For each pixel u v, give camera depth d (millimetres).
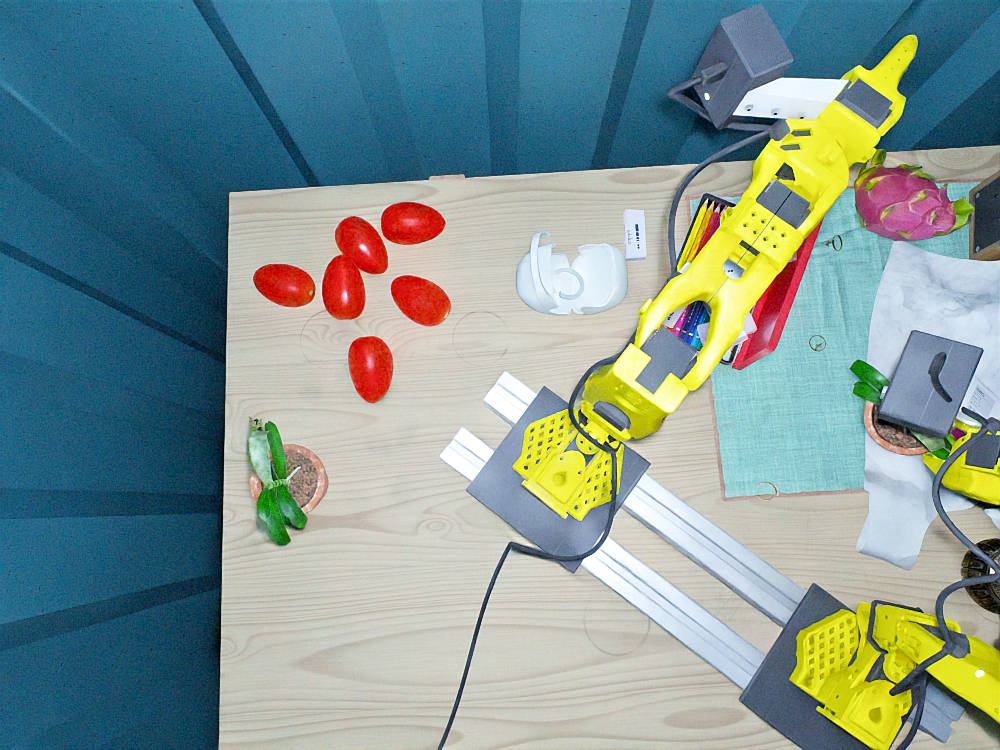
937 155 785
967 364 462
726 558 666
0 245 720
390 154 868
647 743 665
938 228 685
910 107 874
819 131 465
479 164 965
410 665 681
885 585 692
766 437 721
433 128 866
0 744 699
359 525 708
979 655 504
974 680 448
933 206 681
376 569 699
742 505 709
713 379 734
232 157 905
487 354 743
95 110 762
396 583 696
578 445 603
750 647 643
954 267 747
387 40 699
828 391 730
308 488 661
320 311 754
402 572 699
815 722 624
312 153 841
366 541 705
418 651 683
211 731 1100
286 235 772
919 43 757
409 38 698
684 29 711
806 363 737
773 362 737
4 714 707
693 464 718
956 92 814
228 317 754
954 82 806
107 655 891
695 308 740
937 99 838
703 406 730
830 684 603
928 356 474
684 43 733
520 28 643
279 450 636
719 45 442
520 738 667
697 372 442
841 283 754
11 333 703
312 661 682
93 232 919
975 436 469
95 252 920
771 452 718
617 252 695
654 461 719
